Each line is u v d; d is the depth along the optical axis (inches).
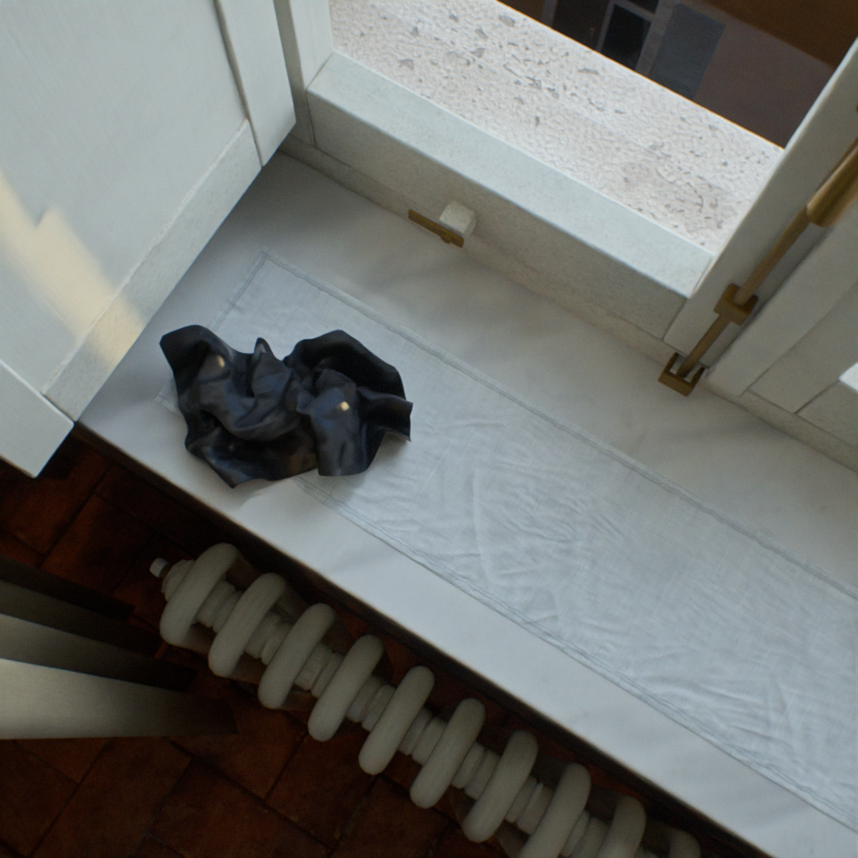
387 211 35.77
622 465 33.30
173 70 24.61
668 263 29.82
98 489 70.32
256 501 32.99
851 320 25.82
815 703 31.30
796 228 22.92
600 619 31.97
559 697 31.37
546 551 32.54
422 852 64.12
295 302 34.81
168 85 24.77
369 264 35.23
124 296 28.21
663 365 34.27
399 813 64.74
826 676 31.52
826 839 30.29
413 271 35.16
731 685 31.44
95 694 37.65
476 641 31.81
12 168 21.12
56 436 28.98
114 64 22.36
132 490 70.30
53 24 19.90
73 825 64.49
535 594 32.18
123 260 27.38
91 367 28.70
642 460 33.38
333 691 38.54
